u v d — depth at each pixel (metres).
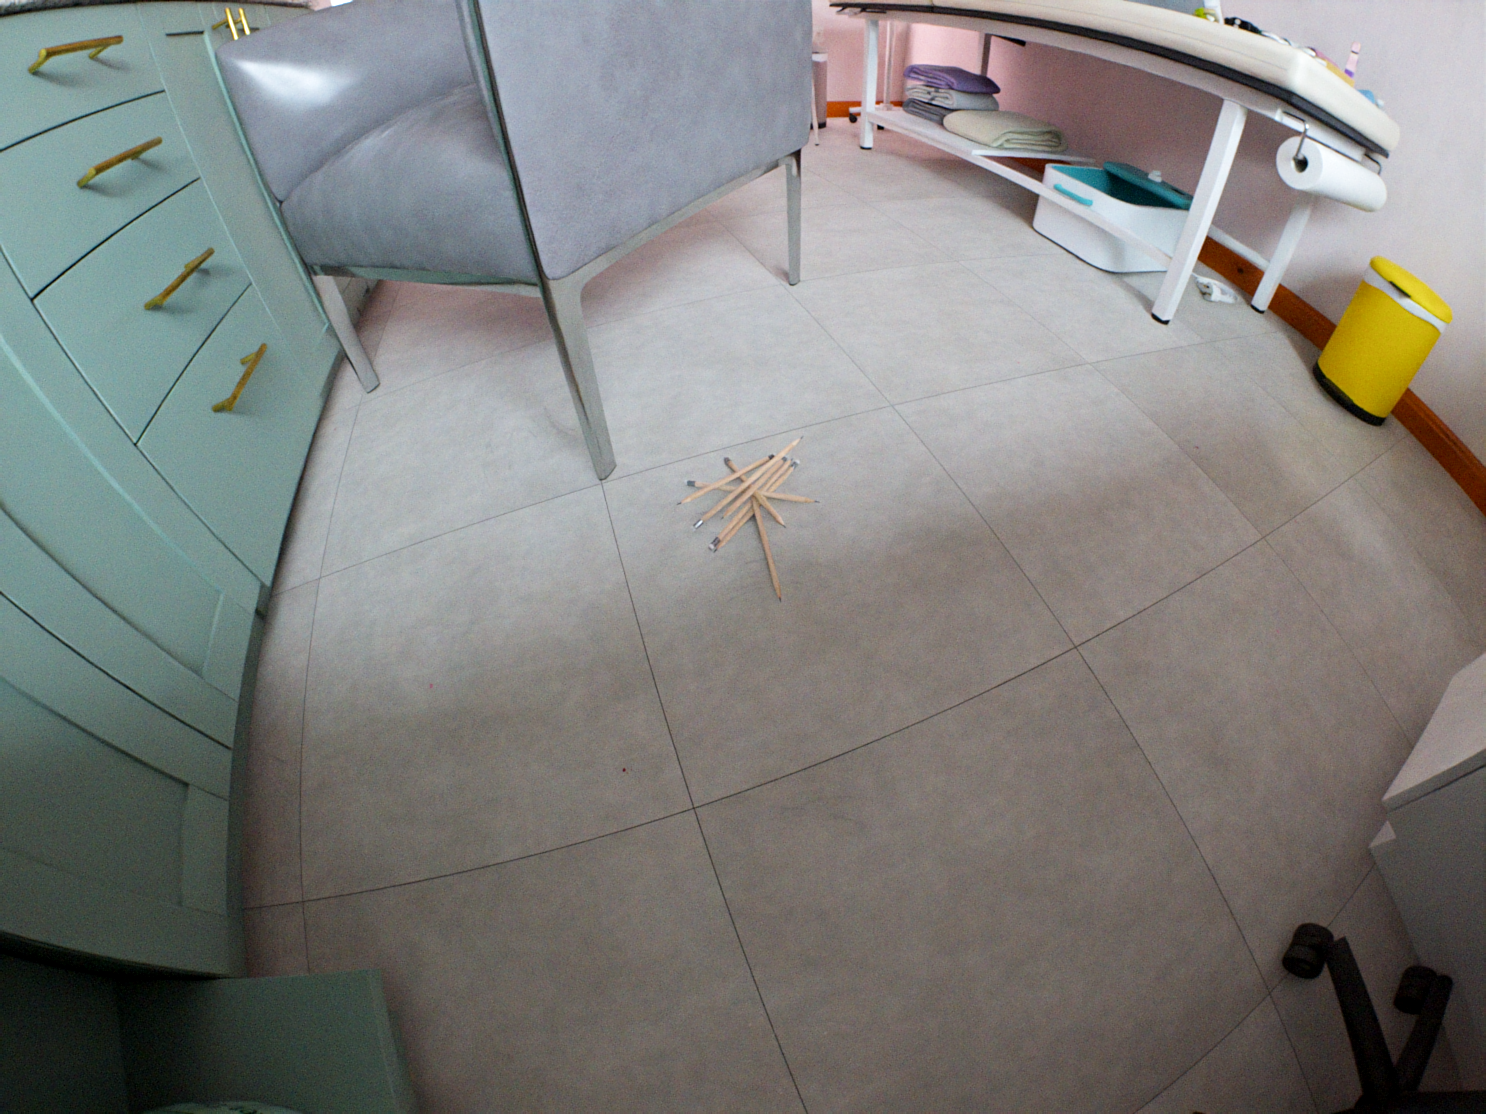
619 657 0.600
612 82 0.449
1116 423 0.812
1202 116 1.074
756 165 0.760
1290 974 0.316
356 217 0.568
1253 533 0.661
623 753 0.534
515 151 0.410
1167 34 0.616
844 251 1.213
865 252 1.209
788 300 1.061
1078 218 1.166
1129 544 0.660
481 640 0.618
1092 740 0.509
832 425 0.816
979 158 1.369
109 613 0.321
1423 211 0.590
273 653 0.609
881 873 0.453
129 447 0.376
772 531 0.698
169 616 0.412
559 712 0.562
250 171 0.631
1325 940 0.290
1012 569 0.646
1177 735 0.499
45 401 0.258
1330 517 0.672
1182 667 0.547
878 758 0.520
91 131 0.254
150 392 0.414
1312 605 0.576
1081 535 0.673
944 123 1.521
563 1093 0.335
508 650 0.609
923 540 0.679
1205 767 0.472
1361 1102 0.165
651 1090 0.341
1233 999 0.320
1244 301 1.167
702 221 1.375
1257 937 0.351
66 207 0.248
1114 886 0.417
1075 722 0.523
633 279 1.162
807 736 0.538
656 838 0.482
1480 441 0.636
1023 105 1.718
